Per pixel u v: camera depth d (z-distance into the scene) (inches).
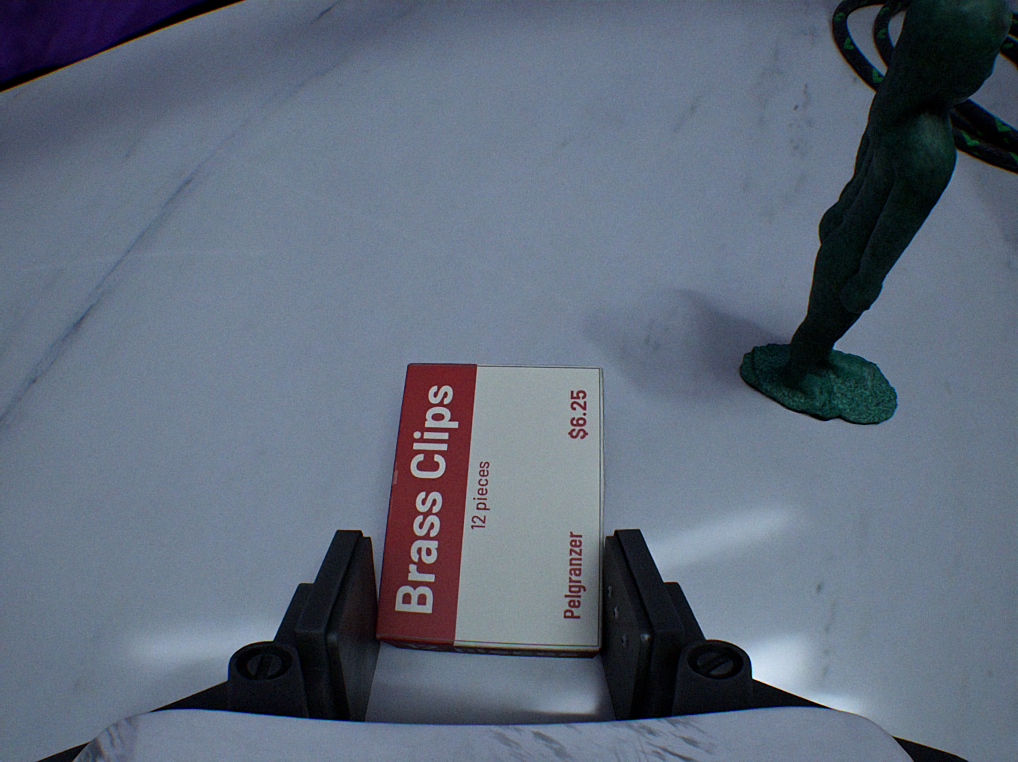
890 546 6.34
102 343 8.18
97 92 11.33
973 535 6.28
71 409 7.71
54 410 7.72
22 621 6.33
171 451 7.35
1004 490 6.48
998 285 7.85
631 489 6.87
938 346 7.45
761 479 6.82
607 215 8.63
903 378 7.27
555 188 8.90
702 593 6.31
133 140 10.29
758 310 7.82
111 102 11.05
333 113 10.01
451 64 10.43
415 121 9.75
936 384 7.20
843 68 10.17
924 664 5.69
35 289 8.80
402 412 6.47
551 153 9.24
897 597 6.08
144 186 9.63
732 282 8.03
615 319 7.86
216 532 6.85
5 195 10.07
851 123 9.43
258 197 9.22
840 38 10.31
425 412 6.44
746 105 9.64
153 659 6.16
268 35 11.48
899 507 6.54
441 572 5.70
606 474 6.97
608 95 9.82
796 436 7.03
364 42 10.98
